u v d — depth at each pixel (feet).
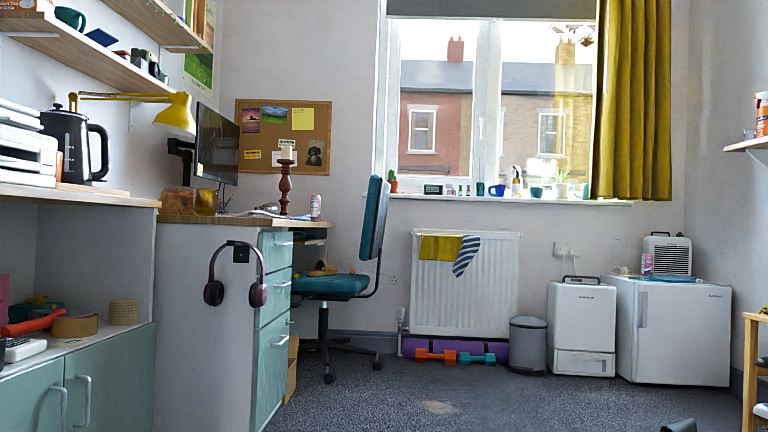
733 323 8.017
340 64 9.872
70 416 3.727
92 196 3.926
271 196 9.881
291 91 9.902
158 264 5.172
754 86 7.728
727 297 7.884
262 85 9.928
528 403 7.102
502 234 9.363
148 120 7.276
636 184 8.732
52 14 4.451
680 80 9.601
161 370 5.151
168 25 6.741
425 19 10.137
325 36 9.894
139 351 4.679
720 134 8.526
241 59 9.954
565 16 10.052
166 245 5.172
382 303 9.755
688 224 9.390
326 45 9.890
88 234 4.996
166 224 5.176
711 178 8.733
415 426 6.135
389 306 9.748
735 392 7.830
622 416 6.723
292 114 9.854
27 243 4.901
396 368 8.625
